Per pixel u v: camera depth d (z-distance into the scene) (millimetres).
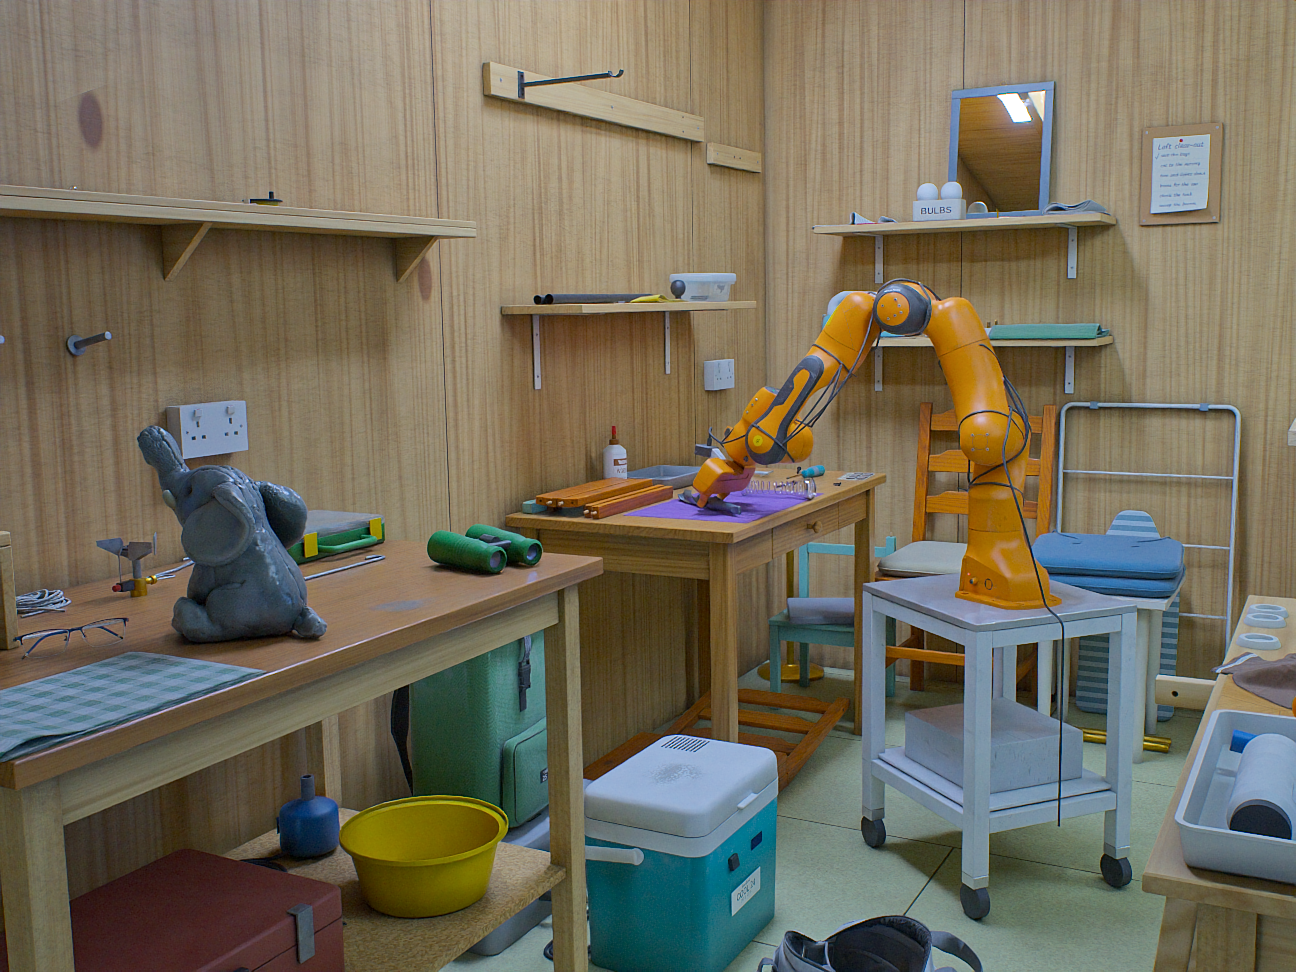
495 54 2958
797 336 4320
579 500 2979
